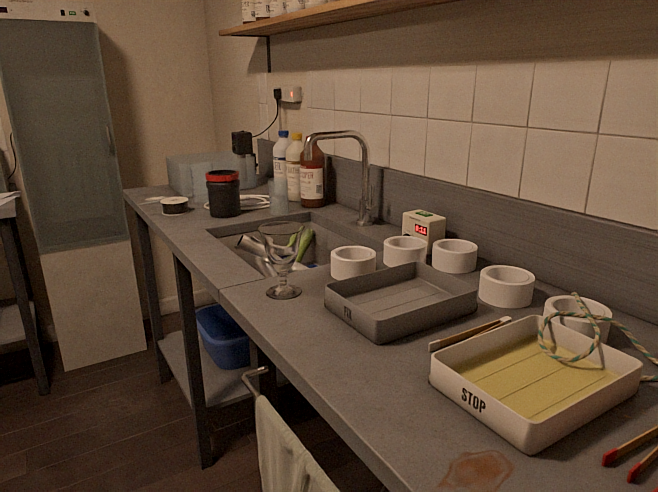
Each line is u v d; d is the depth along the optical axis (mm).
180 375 1899
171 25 2476
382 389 684
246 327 900
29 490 1650
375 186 1483
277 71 1949
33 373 2311
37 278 2476
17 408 2065
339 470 1716
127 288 2365
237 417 1992
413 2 1124
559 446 575
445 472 540
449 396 656
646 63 801
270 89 2033
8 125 2237
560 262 986
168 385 2206
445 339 786
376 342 793
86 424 1963
